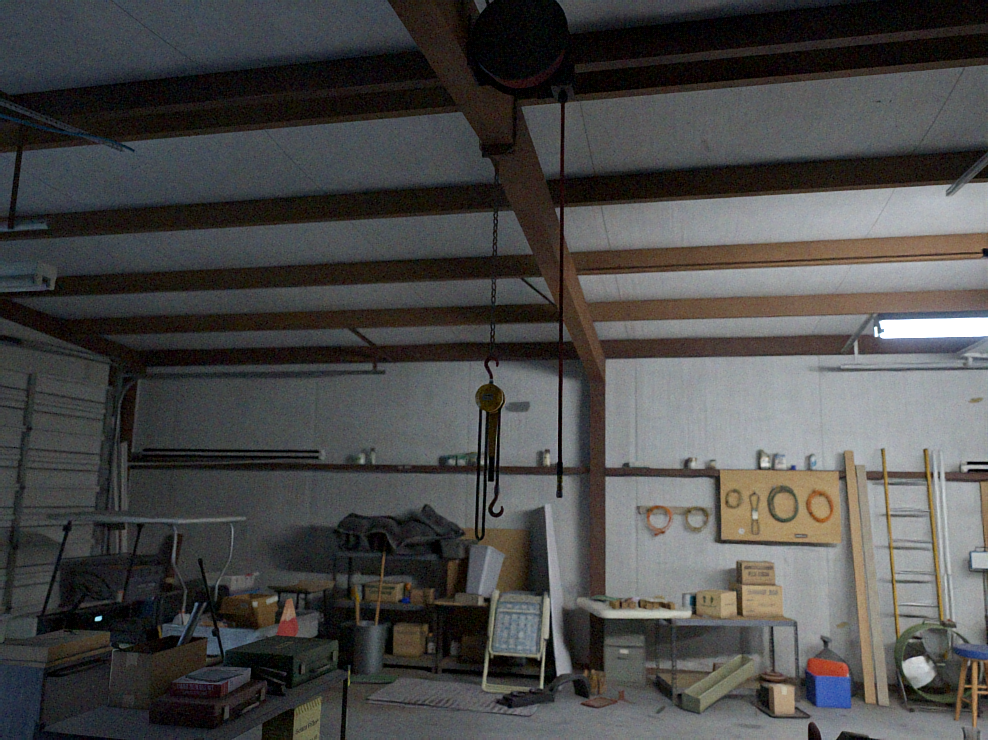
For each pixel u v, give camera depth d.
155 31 3.823
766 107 4.387
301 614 7.181
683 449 8.868
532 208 4.685
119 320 9.015
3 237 6.254
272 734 3.570
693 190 5.155
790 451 8.612
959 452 8.242
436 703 7.135
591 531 8.664
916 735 6.513
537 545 9.050
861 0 3.571
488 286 7.394
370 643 8.243
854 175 4.943
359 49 4.006
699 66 3.931
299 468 9.630
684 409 8.931
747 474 8.461
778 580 8.431
